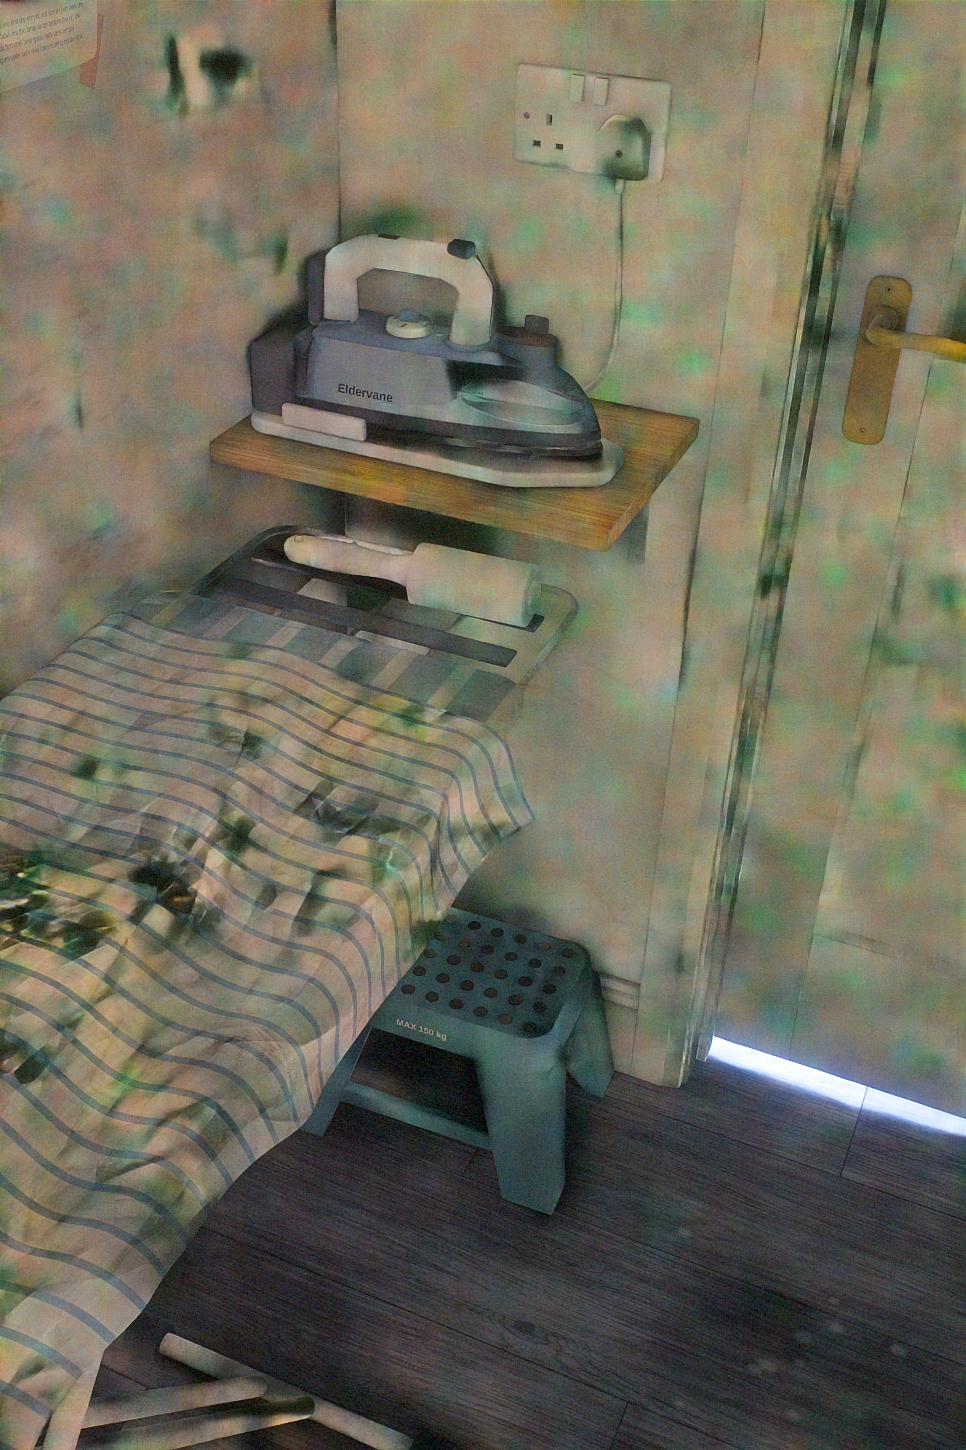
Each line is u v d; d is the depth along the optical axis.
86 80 1.166
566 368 1.569
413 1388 1.657
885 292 1.482
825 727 1.758
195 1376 1.660
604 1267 1.788
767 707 1.775
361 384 1.429
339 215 1.582
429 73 1.471
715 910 1.881
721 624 1.629
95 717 1.146
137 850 1.023
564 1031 1.799
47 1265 0.756
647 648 1.701
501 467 1.393
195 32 1.279
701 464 1.563
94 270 1.234
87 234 1.215
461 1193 1.866
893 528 1.605
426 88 1.480
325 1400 1.614
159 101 1.258
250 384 1.502
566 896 1.935
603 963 1.968
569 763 1.826
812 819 1.829
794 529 1.629
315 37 1.454
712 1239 1.825
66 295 1.209
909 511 1.589
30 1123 0.834
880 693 1.720
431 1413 1.635
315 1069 0.926
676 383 1.530
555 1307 1.743
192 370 1.401
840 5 1.292
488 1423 1.628
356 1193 1.861
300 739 1.132
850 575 1.651
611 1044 2.011
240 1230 1.812
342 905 0.982
